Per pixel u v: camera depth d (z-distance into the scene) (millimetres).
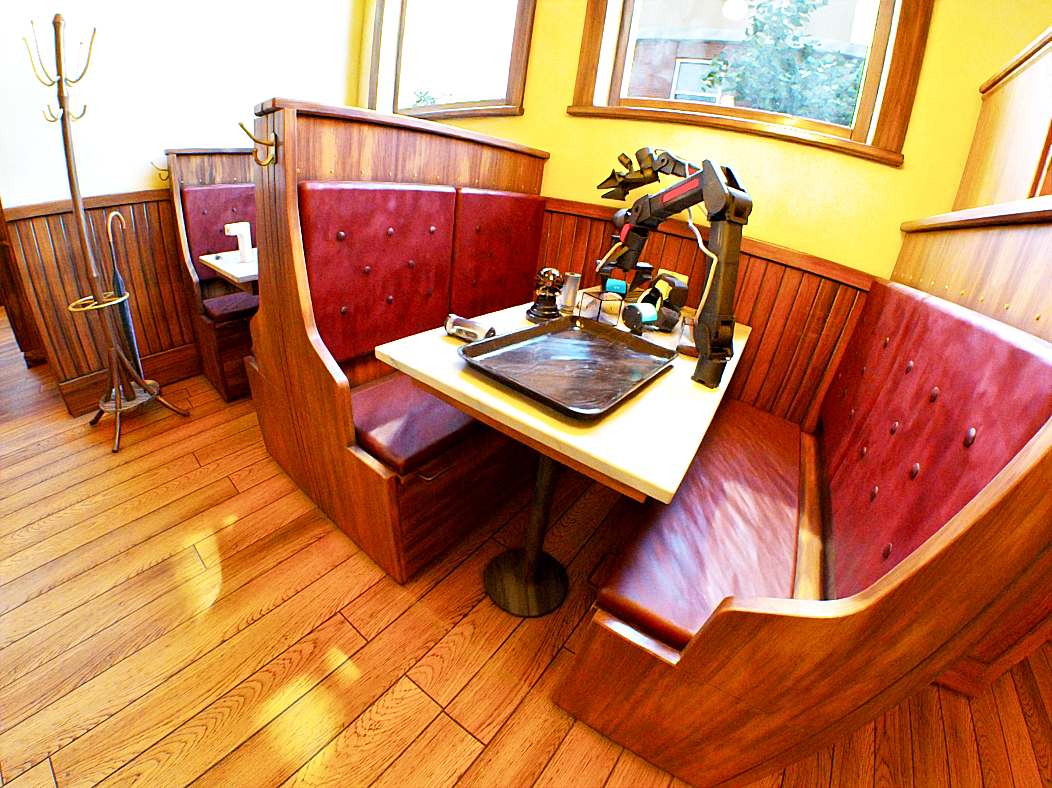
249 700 680
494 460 1254
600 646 629
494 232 1367
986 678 694
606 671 649
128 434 1359
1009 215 366
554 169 1537
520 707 804
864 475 619
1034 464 211
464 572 1145
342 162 857
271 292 917
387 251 1028
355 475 952
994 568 247
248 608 884
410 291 1157
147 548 939
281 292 876
